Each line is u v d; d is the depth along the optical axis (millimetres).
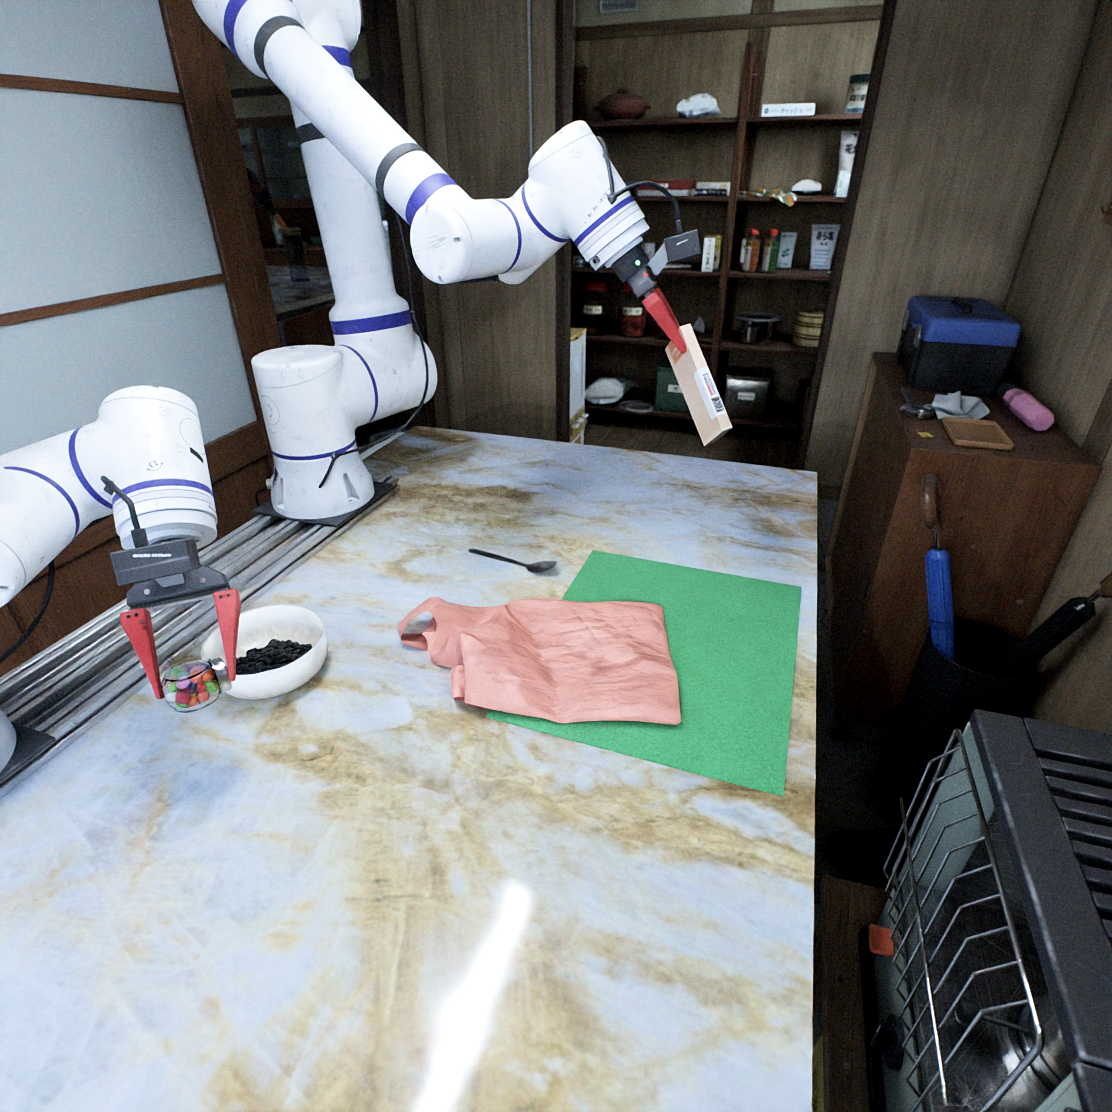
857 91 3030
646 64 3546
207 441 1587
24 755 728
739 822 687
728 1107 475
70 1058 504
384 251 1220
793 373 4100
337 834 680
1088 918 506
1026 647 1313
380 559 1168
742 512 1312
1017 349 1873
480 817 697
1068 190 1689
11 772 711
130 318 1341
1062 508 1369
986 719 693
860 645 1683
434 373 1348
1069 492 1349
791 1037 514
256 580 1054
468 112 2259
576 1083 489
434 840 673
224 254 1525
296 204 5585
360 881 634
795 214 3673
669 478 1460
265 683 816
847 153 3333
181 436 707
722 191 3404
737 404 3909
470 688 820
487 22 2107
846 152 3332
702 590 1066
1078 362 1485
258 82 5519
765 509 1323
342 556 1179
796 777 737
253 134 5402
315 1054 507
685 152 3694
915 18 1780
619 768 753
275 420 1158
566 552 1181
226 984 552
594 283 3861
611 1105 477
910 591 1568
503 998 541
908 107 1880
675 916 600
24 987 550
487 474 1491
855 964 921
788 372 4107
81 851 663
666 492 1397
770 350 3653
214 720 824
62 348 1220
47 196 1150
